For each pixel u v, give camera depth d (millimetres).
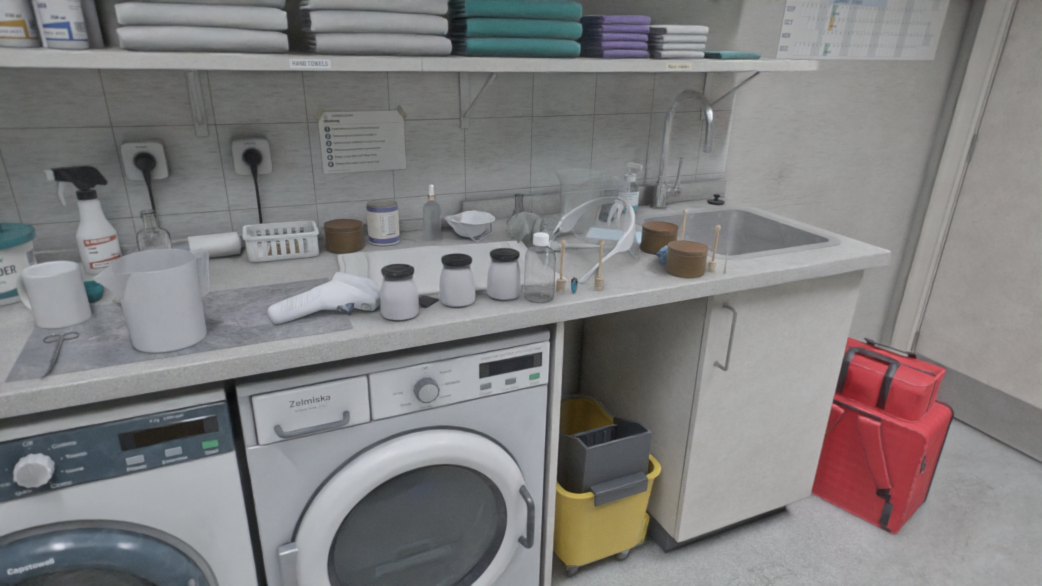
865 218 2566
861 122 2365
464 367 1273
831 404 1895
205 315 1184
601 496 1639
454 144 1735
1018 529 2066
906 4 2248
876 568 1892
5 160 1348
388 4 1342
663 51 1664
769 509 1955
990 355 2490
